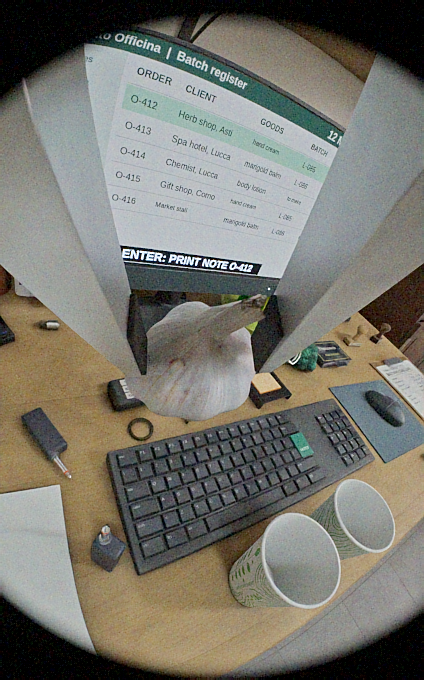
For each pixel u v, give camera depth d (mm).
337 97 629
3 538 230
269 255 574
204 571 291
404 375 798
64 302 58
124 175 361
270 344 95
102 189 54
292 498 380
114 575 260
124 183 368
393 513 432
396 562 1126
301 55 527
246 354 124
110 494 318
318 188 509
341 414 534
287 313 85
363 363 769
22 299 494
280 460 411
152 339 119
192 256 496
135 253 446
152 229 431
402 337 977
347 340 809
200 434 395
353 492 328
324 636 828
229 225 485
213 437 395
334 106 644
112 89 286
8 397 355
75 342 467
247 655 238
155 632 233
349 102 649
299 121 404
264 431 437
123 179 364
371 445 536
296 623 275
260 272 596
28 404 359
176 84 309
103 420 384
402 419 592
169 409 113
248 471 380
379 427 581
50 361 422
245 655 238
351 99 645
